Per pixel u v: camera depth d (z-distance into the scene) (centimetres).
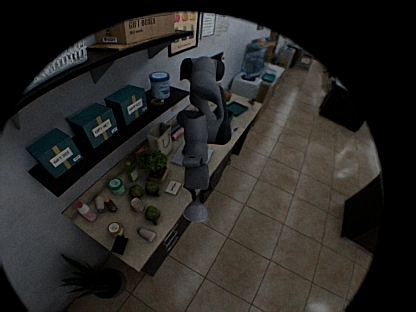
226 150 143.8
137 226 105.0
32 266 93.3
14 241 75.7
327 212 218.3
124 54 55.2
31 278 95.7
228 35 149.3
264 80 228.1
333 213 217.7
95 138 73.2
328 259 183.8
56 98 63.3
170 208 112.5
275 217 211.7
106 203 103.7
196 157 60.6
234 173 247.4
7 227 69.2
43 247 95.9
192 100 94.9
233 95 196.8
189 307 157.0
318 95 418.7
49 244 99.4
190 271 175.0
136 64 87.8
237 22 145.7
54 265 111.4
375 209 154.4
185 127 59.0
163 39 65.0
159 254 135.6
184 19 91.7
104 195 115.9
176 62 114.0
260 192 231.2
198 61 66.0
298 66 543.5
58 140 60.1
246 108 177.4
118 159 118.8
